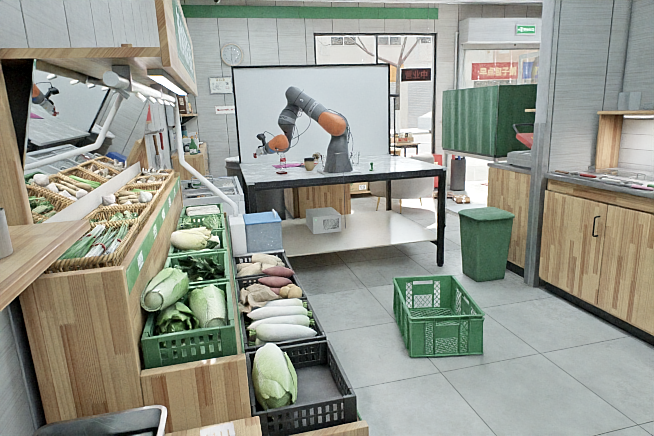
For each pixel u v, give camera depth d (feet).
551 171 9.987
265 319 5.587
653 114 8.854
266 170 12.797
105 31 7.090
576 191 9.416
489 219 10.866
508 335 8.745
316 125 15.146
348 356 8.234
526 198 11.107
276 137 11.536
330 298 10.789
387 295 10.828
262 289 6.525
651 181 8.615
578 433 6.107
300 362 5.180
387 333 9.012
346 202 16.677
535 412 6.553
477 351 8.114
